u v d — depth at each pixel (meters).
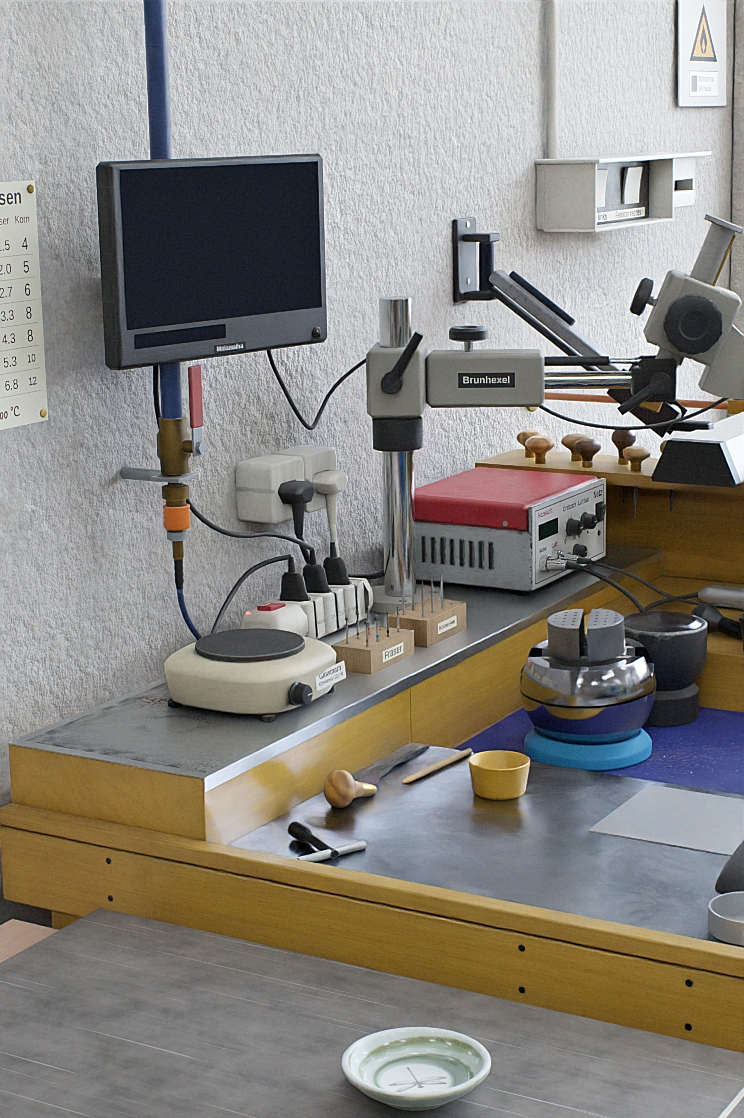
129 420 1.878
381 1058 1.310
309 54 2.087
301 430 2.141
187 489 1.847
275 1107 1.271
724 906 1.470
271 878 1.562
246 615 1.976
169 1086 1.302
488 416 2.519
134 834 1.631
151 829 1.642
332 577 2.084
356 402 2.235
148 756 1.660
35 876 1.692
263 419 2.075
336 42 2.130
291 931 1.562
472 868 1.579
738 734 1.987
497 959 1.469
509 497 2.195
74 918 1.684
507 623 2.071
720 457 2.195
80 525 1.828
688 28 2.943
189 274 1.784
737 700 2.070
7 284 1.710
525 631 2.099
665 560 2.406
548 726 1.895
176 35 1.886
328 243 2.153
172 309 1.775
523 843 1.631
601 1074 1.305
